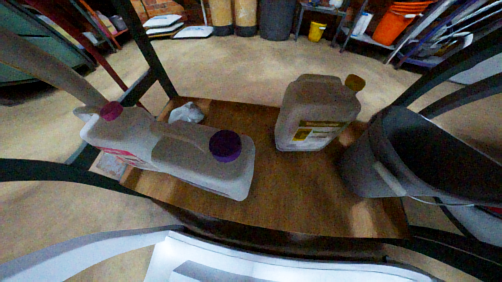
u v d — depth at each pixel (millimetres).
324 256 443
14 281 119
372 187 294
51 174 219
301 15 1320
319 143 399
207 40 1576
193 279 242
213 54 1329
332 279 302
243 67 1168
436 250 256
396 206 347
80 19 1434
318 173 419
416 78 1261
